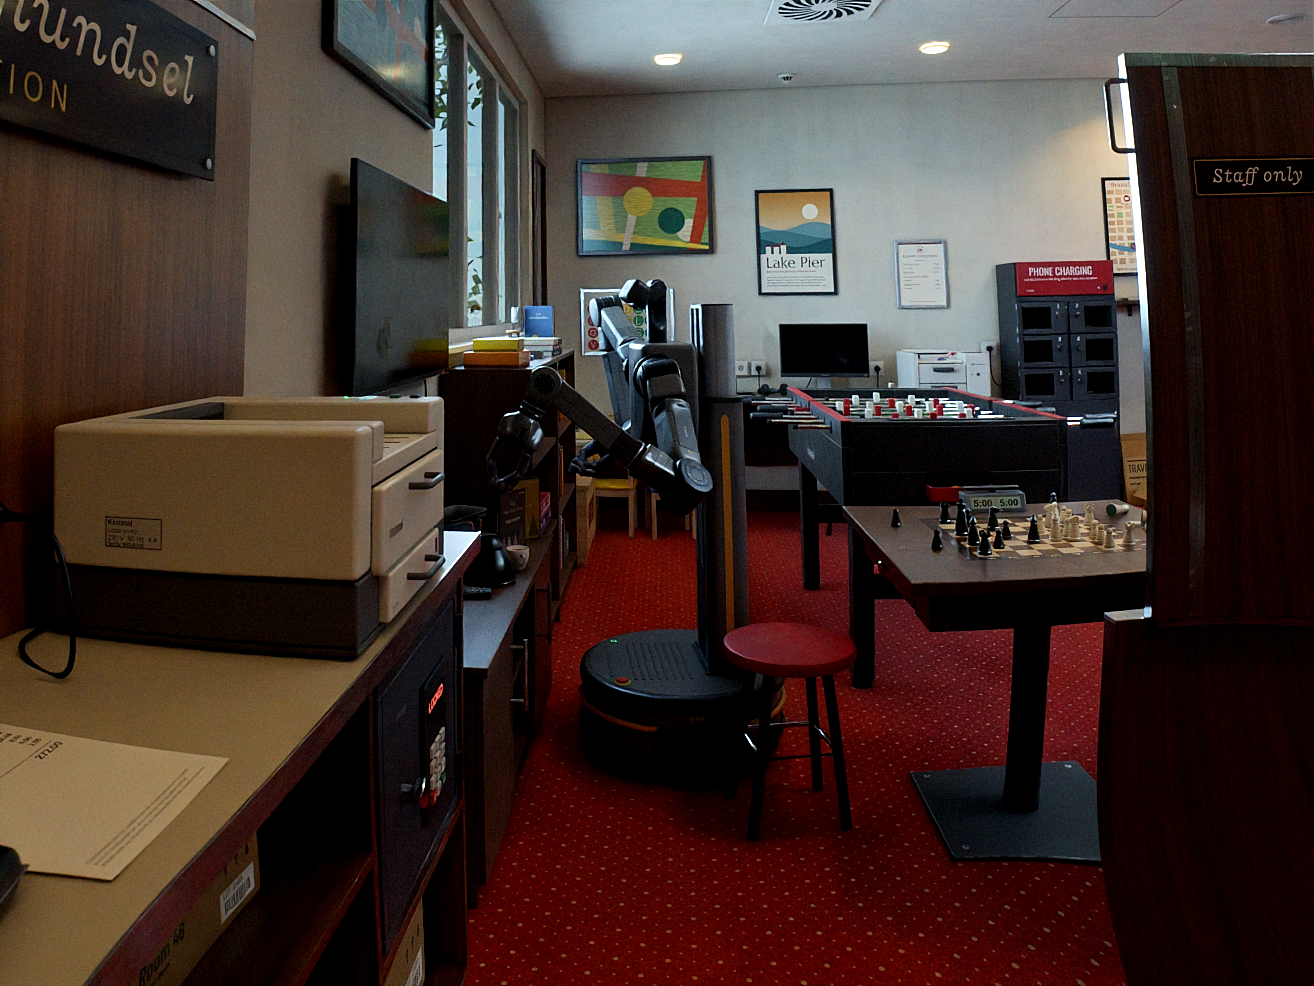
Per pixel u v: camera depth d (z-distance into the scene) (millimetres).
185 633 1053
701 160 6332
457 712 1595
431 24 3214
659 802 2382
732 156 6321
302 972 838
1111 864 1404
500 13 4692
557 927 1814
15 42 1077
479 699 1940
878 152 6195
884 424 3137
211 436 1075
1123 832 1393
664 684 2559
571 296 6361
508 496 2831
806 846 2104
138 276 1388
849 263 6142
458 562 1462
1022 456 3064
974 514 2523
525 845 2172
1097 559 1968
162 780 723
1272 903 1366
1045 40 5211
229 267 1681
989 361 5957
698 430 2698
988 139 6109
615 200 6380
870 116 6228
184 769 746
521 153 5701
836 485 3253
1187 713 1400
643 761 2477
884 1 4563
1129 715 1413
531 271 5708
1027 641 2184
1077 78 6072
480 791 1918
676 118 6400
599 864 2076
